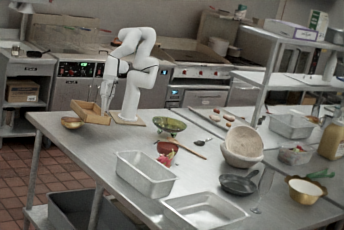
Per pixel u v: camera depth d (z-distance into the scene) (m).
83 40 5.219
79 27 5.084
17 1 4.128
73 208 3.193
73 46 4.968
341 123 3.103
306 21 7.635
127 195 2.172
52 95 4.510
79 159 2.452
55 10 5.154
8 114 4.458
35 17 4.807
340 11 8.094
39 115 2.924
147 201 2.153
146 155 2.389
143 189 2.191
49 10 5.115
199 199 2.202
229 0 6.497
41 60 4.278
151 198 2.178
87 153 2.528
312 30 3.022
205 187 2.403
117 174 2.358
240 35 6.522
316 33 3.063
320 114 4.362
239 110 3.913
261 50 6.245
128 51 2.953
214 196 2.206
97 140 2.724
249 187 2.470
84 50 4.879
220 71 5.639
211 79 5.981
